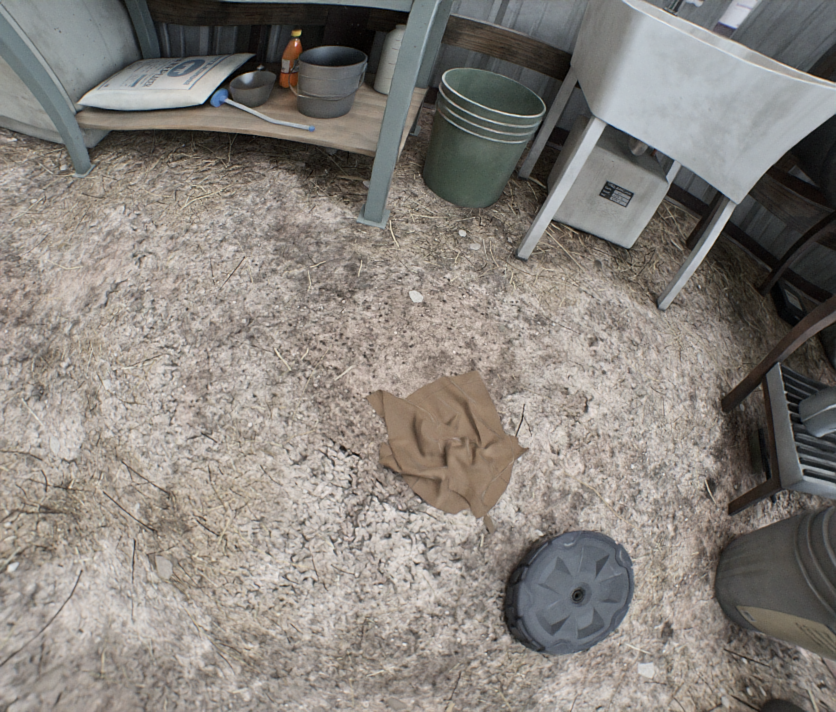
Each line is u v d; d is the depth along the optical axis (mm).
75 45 1063
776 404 916
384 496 900
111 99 1055
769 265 1897
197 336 992
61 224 1062
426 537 871
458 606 803
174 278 1058
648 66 713
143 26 1176
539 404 1088
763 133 728
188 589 692
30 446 719
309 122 1181
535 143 1433
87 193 1153
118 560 667
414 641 745
